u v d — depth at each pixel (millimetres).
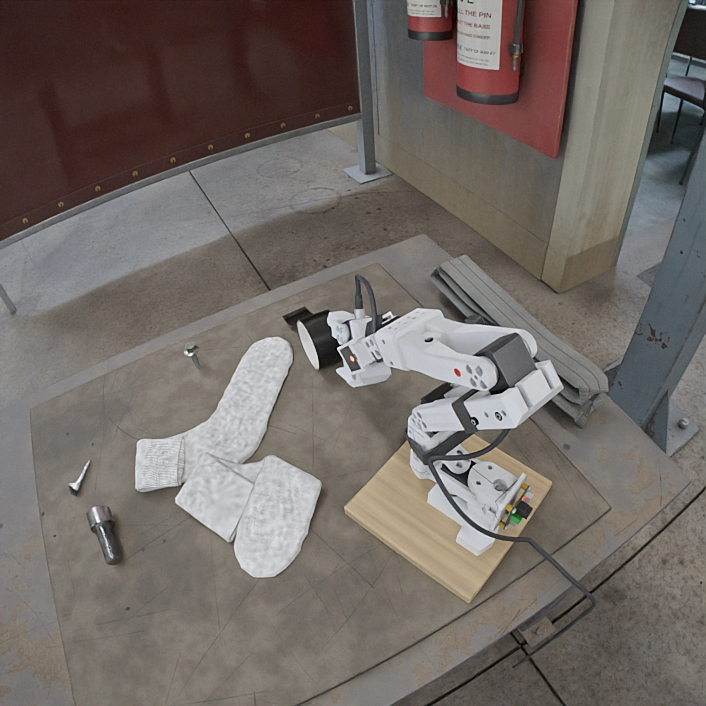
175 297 1805
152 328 1697
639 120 1286
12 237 1665
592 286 1687
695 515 1069
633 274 1723
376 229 2004
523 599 453
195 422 627
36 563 503
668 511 1090
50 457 599
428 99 1834
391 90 2031
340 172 2381
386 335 413
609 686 839
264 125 1936
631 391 1159
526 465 551
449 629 441
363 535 511
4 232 1641
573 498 515
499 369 322
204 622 452
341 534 513
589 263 1641
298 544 503
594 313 1592
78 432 626
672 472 527
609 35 1021
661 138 2644
